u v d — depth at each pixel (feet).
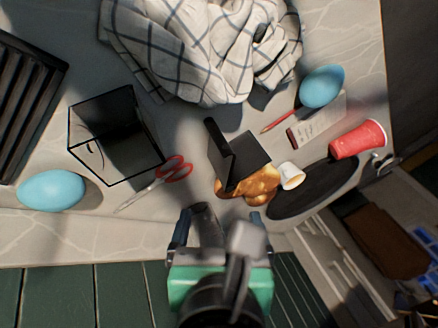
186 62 0.712
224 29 0.673
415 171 13.865
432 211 12.798
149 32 0.654
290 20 0.881
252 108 1.258
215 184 1.529
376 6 1.080
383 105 1.822
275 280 2.510
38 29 0.665
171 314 1.356
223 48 0.725
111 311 1.136
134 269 1.380
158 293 1.387
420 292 12.173
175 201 1.655
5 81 0.703
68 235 1.211
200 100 0.867
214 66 0.794
